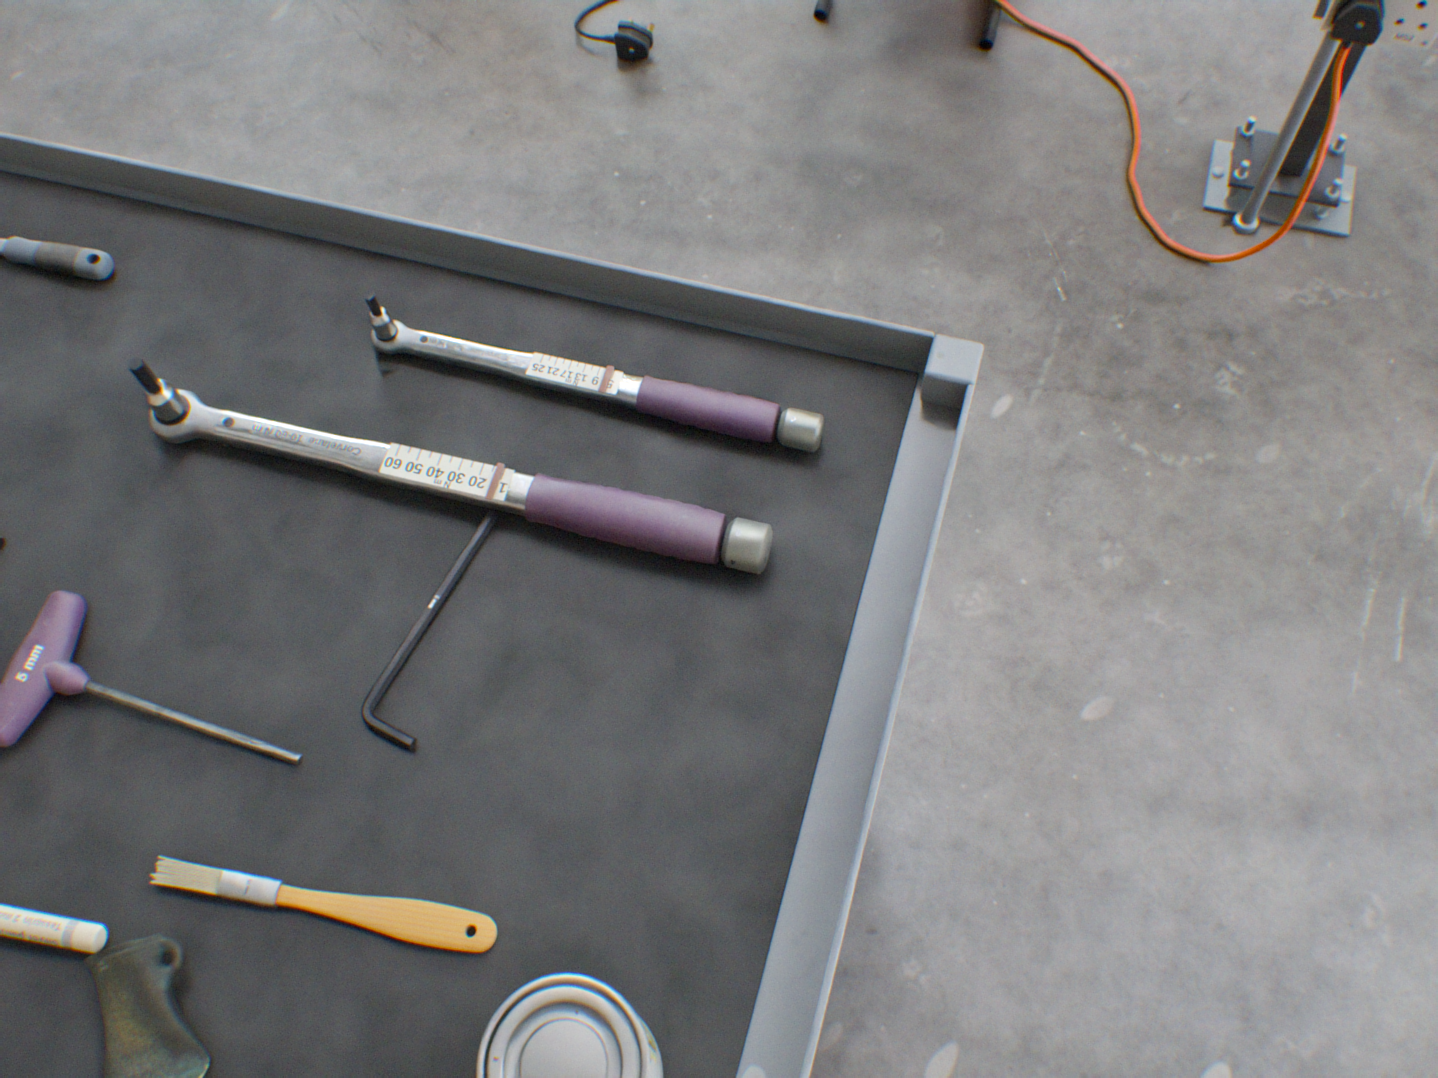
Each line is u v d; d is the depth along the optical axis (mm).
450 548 793
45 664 756
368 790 734
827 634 757
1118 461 1763
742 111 2052
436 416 833
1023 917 1525
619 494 774
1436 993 1463
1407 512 1708
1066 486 1752
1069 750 1604
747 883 701
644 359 842
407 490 812
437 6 2182
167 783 742
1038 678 1644
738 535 754
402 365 850
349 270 884
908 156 1997
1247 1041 1455
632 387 815
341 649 770
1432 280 1854
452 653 765
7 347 874
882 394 821
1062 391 1812
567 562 785
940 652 1665
